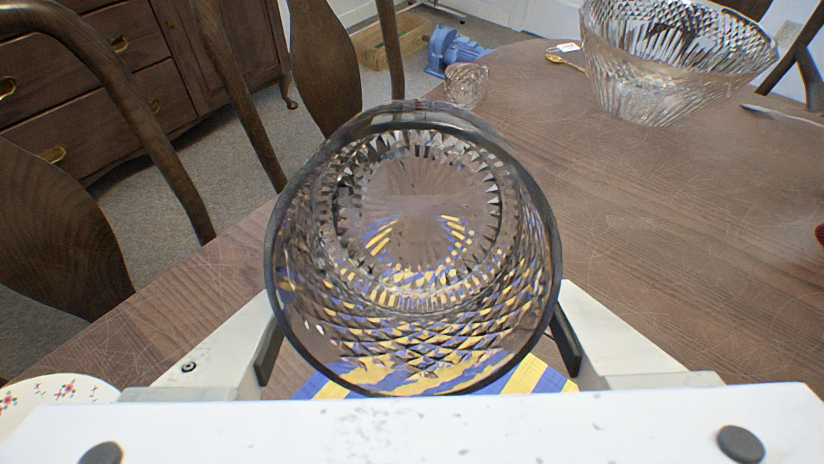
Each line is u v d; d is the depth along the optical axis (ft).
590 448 0.205
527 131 2.370
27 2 1.554
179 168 2.214
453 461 0.203
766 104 2.614
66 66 3.979
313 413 0.229
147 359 1.472
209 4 2.008
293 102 6.656
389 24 2.982
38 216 1.844
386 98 6.958
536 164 2.188
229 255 1.774
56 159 4.313
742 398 0.226
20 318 4.247
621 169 2.176
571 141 2.320
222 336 0.375
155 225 5.095
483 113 2.475
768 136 2.394
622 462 0.198
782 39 6.037
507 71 2.794
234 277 1.703
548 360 1.499
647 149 2.289
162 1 4.357
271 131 6.333
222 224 5.125
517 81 2.715
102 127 4.516
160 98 4.859
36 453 0.212
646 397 0.230
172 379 0.329
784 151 2.307
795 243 1.873
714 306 1.653
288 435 0.218
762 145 2.337
